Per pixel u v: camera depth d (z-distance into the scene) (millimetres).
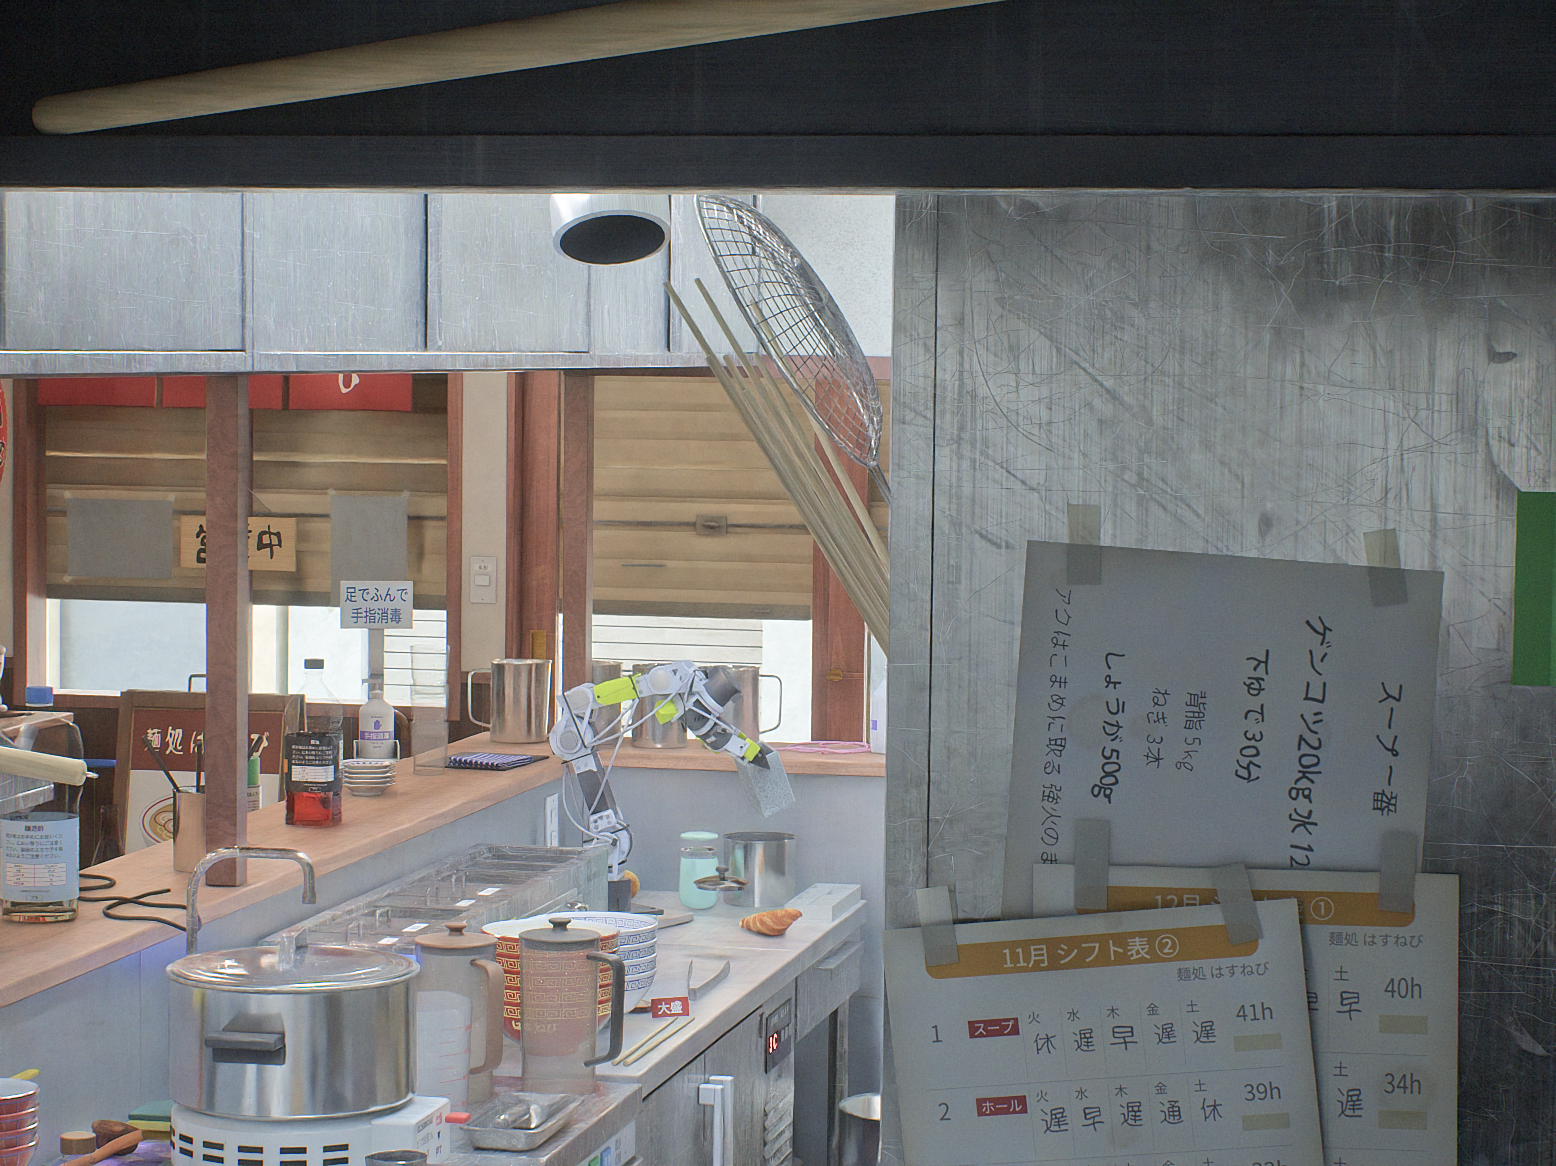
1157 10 1975
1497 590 1967
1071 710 2018
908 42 2004
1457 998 1979
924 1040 2038
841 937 6655
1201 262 1990
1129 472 2005
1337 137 1915
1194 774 2005
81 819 9827
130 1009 4904
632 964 5519
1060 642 2018
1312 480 1984
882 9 1441
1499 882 1976
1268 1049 1997
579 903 5953
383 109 2070
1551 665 1962
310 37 2076
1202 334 1992
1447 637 1974
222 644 5254
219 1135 4391
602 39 1597
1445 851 1982
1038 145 1949
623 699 6509
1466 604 1971
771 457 2490
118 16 2100
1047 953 2020
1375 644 1982
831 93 2015
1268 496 1990
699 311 6366
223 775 5266
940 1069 2037
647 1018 5655
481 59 1680
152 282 3924
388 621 9159
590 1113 4951
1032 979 2023
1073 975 2018
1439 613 1974
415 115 2066
